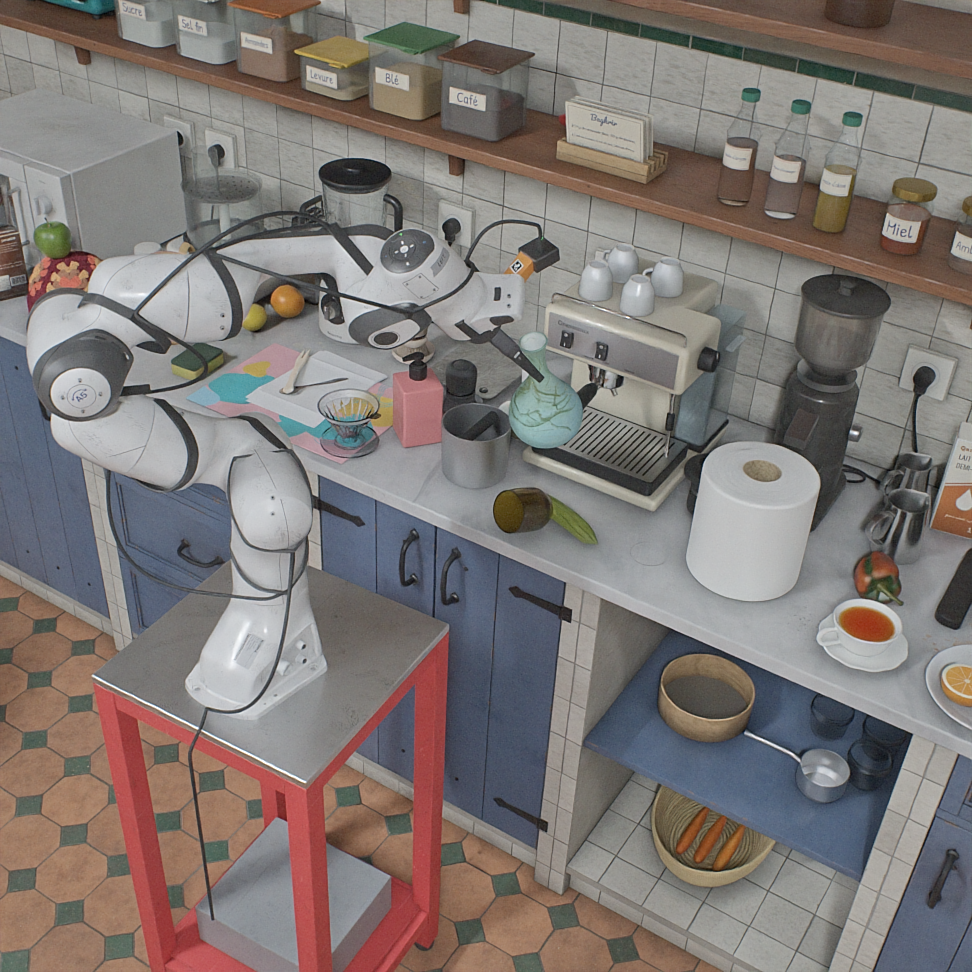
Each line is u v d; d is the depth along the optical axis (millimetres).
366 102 2442
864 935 2225
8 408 2905
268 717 1865
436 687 2091
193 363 2561
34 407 2843
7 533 3205
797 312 2367
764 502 1987
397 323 1639
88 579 3096
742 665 2566
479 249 2701
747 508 1987
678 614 2063
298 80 2525
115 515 2883
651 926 2598
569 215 2535
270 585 1831
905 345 2283
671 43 2240
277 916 2311
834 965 2308
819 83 2133
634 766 2342
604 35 2302
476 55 2275
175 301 1531
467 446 2253
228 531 2671
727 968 2530
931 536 2265
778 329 2406
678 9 1940
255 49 2489
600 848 2650
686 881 2553
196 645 1979
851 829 2242
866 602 2023
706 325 2177
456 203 2674
